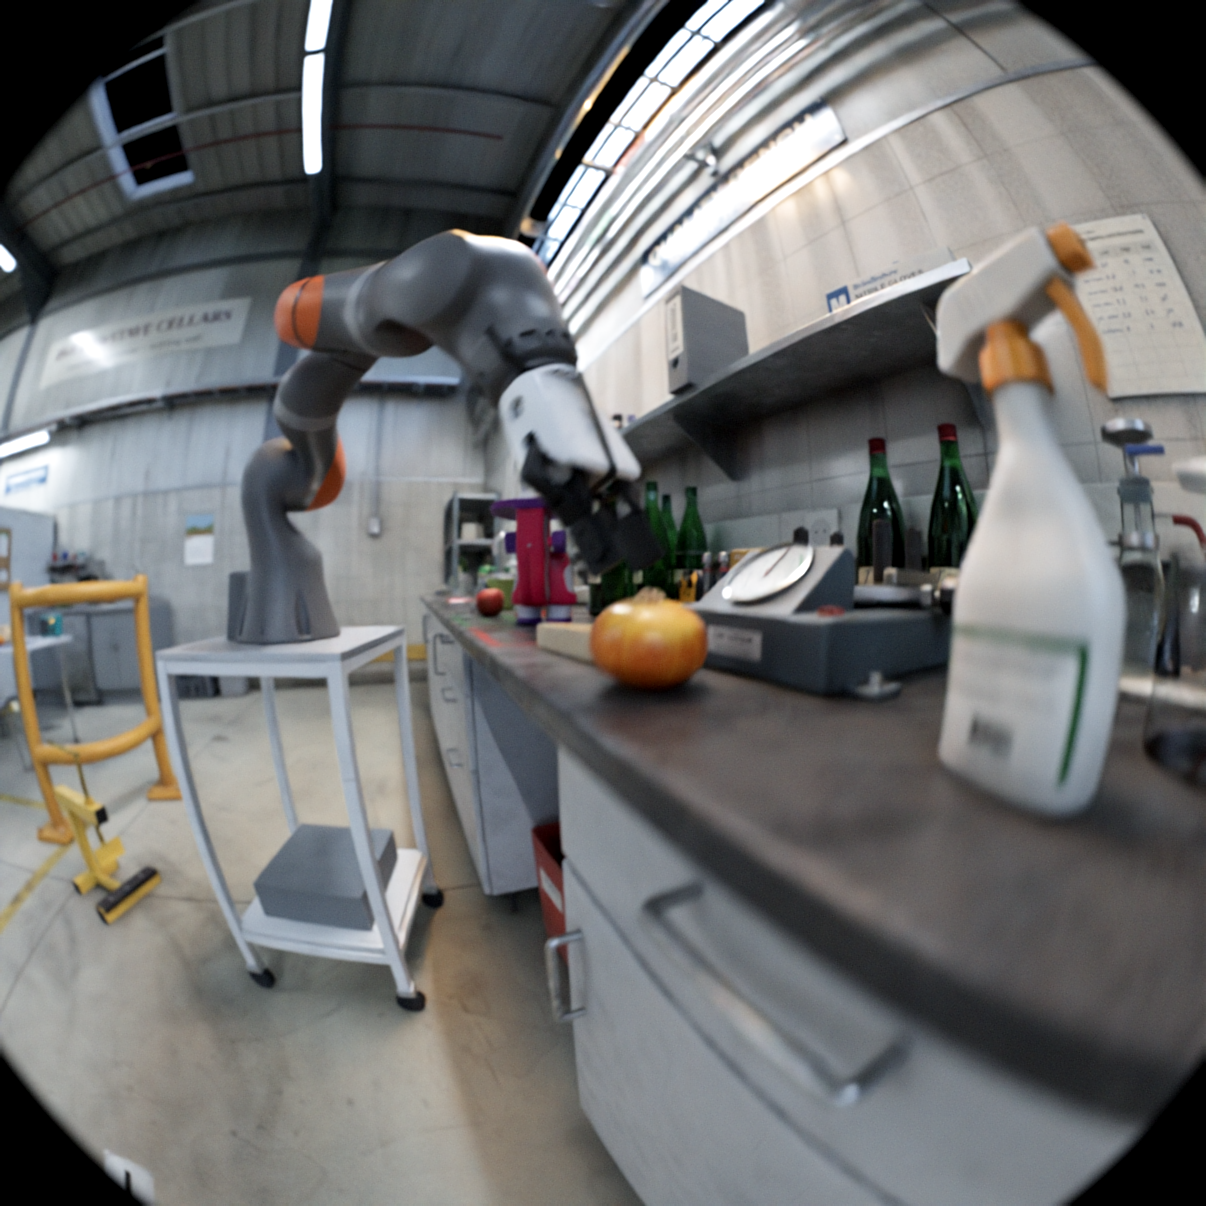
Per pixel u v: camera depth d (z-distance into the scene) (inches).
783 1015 5.95
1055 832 3.63
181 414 115.70
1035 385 4.24
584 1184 13.81
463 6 37.97
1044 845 3.48
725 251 40.32
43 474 81.20
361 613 158.48
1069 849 3.19
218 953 28.25
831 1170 3.53
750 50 21.06
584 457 11.94
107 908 23.33
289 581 30.48
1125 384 10.94
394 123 87.57
